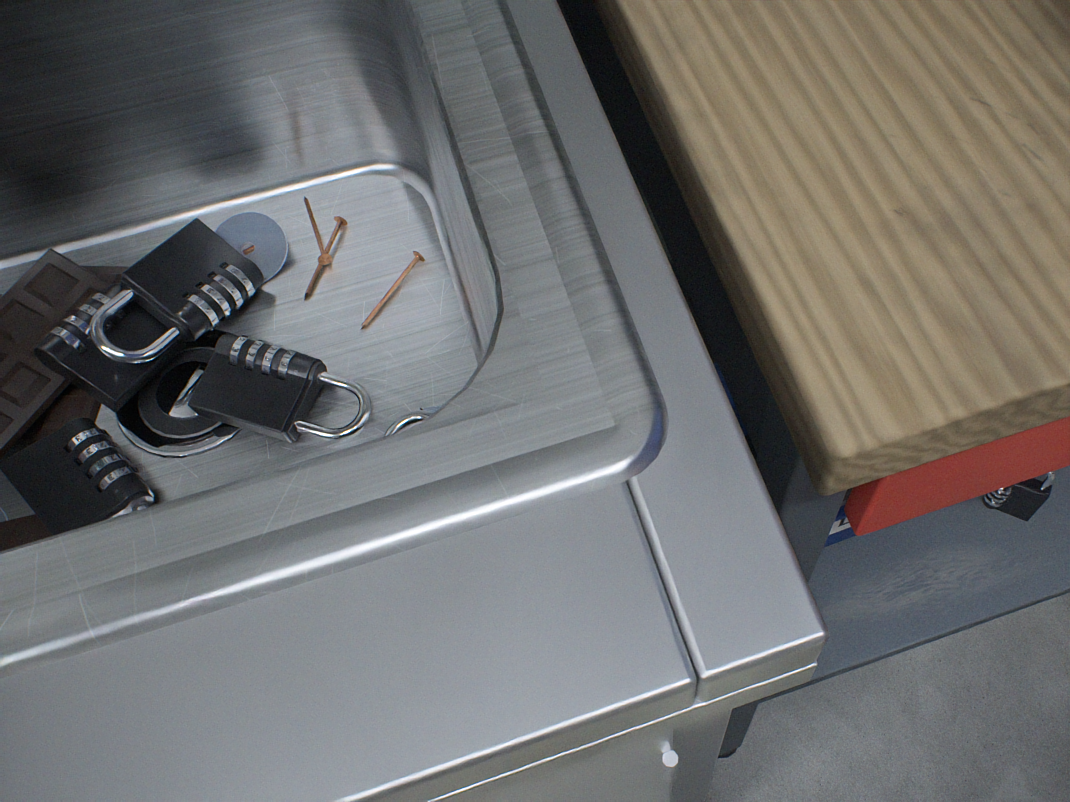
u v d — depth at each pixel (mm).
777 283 332
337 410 553
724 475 277
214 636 257
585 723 247
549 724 246
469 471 275
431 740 244
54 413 545
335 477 275
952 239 339
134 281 537
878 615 940
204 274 560
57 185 573
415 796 252
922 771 1088
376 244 607
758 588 261
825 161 356
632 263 311
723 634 256
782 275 333
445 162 391
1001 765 1090
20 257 603
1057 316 324
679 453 280
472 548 267
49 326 550
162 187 598
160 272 547
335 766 241
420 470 276
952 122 364
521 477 272
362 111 597
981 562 963
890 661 1144
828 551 970
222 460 539
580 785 393
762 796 1077
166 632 257
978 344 320
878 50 382
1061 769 1087
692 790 679
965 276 332
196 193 610
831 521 469
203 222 616
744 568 264
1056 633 1158
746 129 364
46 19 492
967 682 1132
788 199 348
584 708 247
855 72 377
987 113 366
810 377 315
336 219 609
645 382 286
